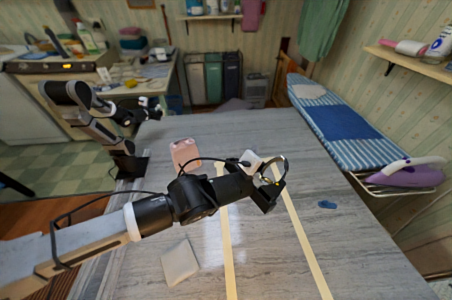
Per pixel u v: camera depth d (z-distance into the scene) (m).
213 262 0.577
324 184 0.782
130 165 0.775
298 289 0.525
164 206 0.259
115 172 1.984
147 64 1.900
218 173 0.838
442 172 0.751
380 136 1.006
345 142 0.978
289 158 0.896
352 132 1.037
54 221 0.232
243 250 0.601
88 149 2.262
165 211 0.257
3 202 1.752
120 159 0.741
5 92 1.830
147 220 0.245
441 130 0.815
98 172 1.989
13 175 1.988
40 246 0.211
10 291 0.190
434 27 0.821
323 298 0.510
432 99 0.837
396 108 0.986
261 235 0.634
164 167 0.871
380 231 0.638
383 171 0.763
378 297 0.513
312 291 0.521
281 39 2.393
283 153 0.922
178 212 0.264
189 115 1.191
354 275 0.548
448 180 0.809
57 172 2.002
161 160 0.904
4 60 1.739
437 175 0.748
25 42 2.194
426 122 0.863
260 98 2.683
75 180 1.917
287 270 0.558
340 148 0.946
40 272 0.201
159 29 2.194
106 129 0.613
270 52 2.508
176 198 0.274
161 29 2.196
